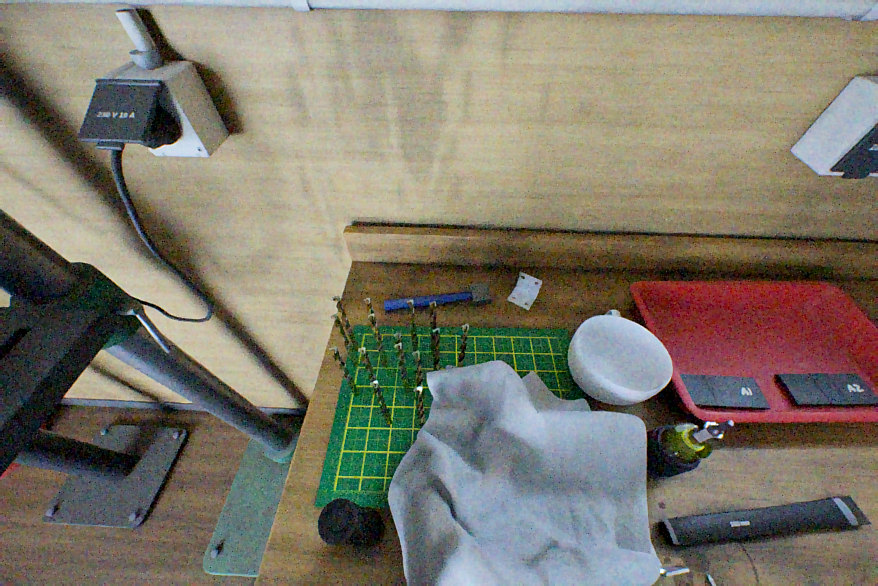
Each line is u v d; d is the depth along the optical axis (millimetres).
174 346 617
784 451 350
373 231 476
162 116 319
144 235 327
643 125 366
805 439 357
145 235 328
